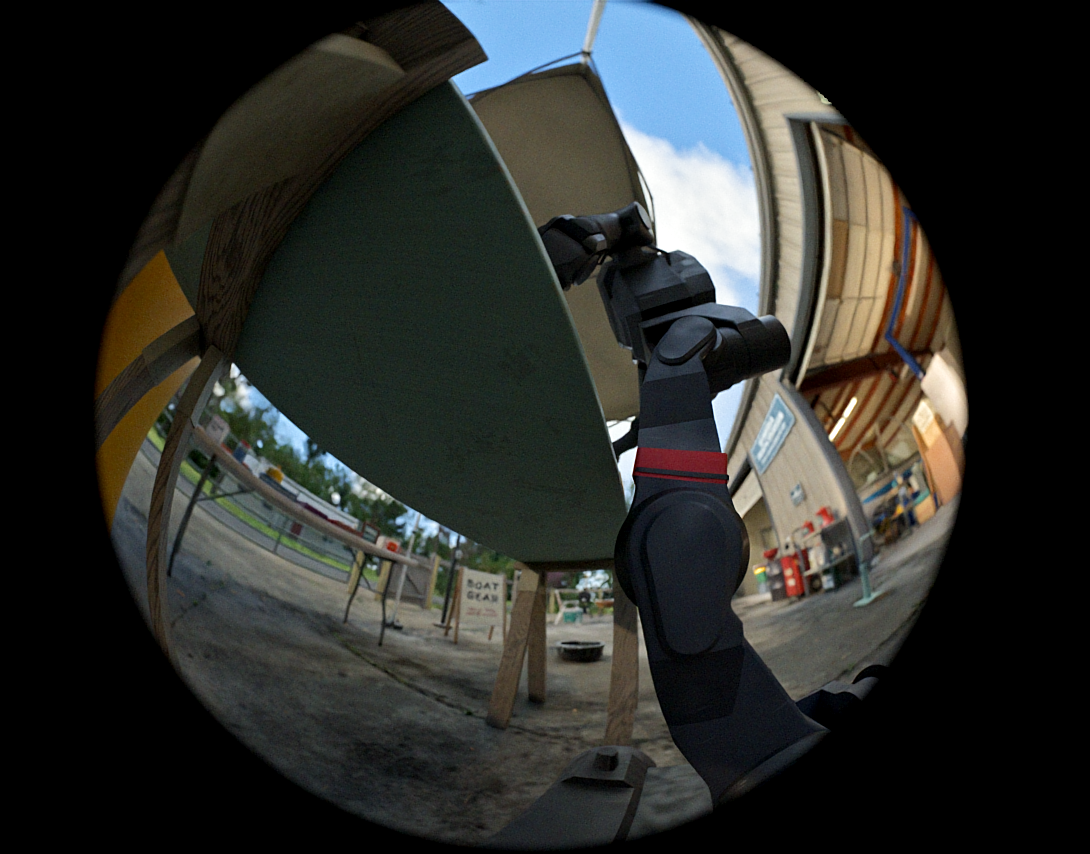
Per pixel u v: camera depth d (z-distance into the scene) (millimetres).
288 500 905
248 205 62
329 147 60
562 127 848
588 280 1766
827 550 1184
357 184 103
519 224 138
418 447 358
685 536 175
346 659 659
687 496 203
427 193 118
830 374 2785
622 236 482
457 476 418
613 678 522
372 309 190
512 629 804
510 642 755
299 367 245
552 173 1155
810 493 2001
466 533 727
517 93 624
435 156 98
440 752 237
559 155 1029
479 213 132
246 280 116
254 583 894
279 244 123
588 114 726
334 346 221
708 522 171
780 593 1944
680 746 61
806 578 1459
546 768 214
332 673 464
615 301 556
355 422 326
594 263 408
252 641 300
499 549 870
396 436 342
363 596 3177
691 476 247
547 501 466
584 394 252
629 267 532
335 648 723
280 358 233
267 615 599
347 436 360
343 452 408
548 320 194
